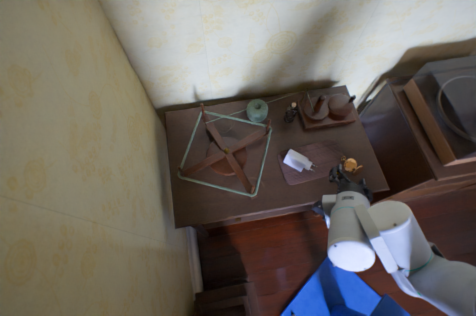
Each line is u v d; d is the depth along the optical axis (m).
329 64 0.990
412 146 1.024
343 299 1.402
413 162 1.033
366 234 0.573
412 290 0.554
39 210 0.305
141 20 0.683
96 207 0.442
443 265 0.503
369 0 0.754
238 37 0.793
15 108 0.294
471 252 1.506
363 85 1.171
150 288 0.644
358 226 0.585
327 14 0.773
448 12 0.853
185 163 0.940
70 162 0.386
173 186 0.907
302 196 0.894
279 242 1.524
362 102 1.317
